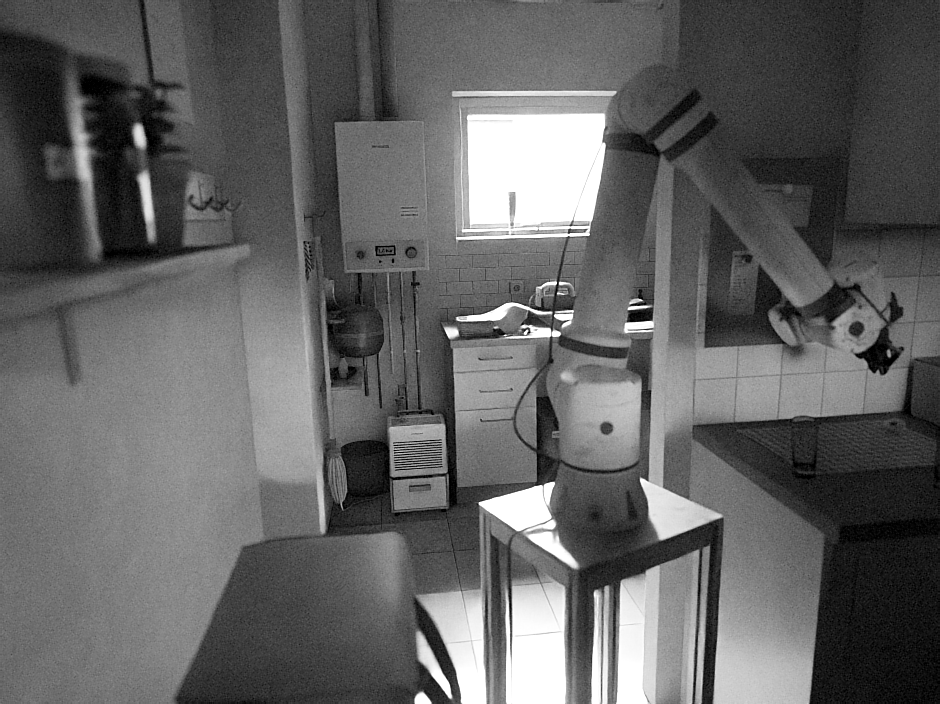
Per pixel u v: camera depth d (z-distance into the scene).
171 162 0.703
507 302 3.844
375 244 3.357
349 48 3.470
